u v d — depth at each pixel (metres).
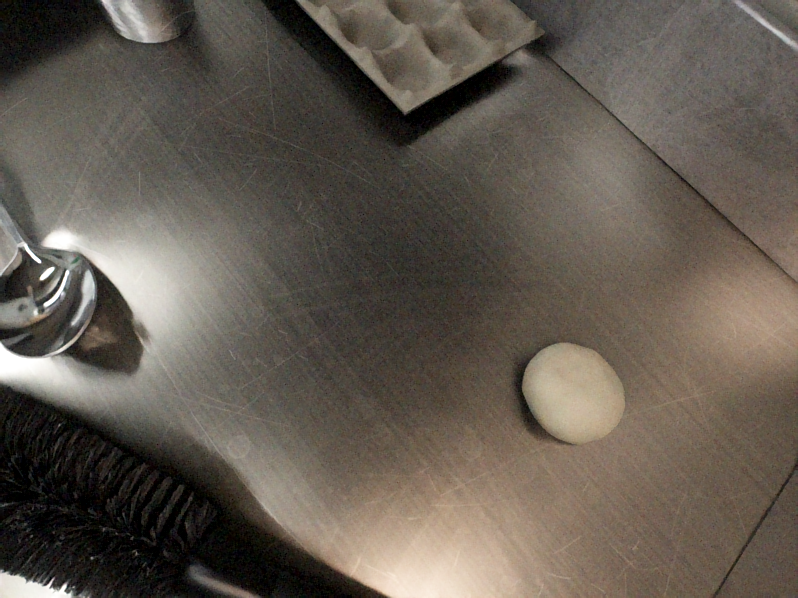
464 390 0.266
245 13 0.348
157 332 0.251
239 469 0.233
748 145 0.304
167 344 0.250
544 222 0.319
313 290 0.274
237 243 0.278
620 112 0.360
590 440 0.245
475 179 0.323
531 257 0.306
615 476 0.260
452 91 0.351
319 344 0.263
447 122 0.339
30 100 0.293
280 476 0.234
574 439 0.243
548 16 0.360
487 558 0.235
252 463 0.234
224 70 0.325
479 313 0.285
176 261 0.268
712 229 0.340
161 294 0.259
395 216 0.302
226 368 0.250
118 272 0.260
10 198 0.267
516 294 0.294
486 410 0.263
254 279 0.271
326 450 0.242
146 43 0.324
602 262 0.314
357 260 0.286
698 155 0.333
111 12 0.300
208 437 0.236
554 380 0.244
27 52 0.306
